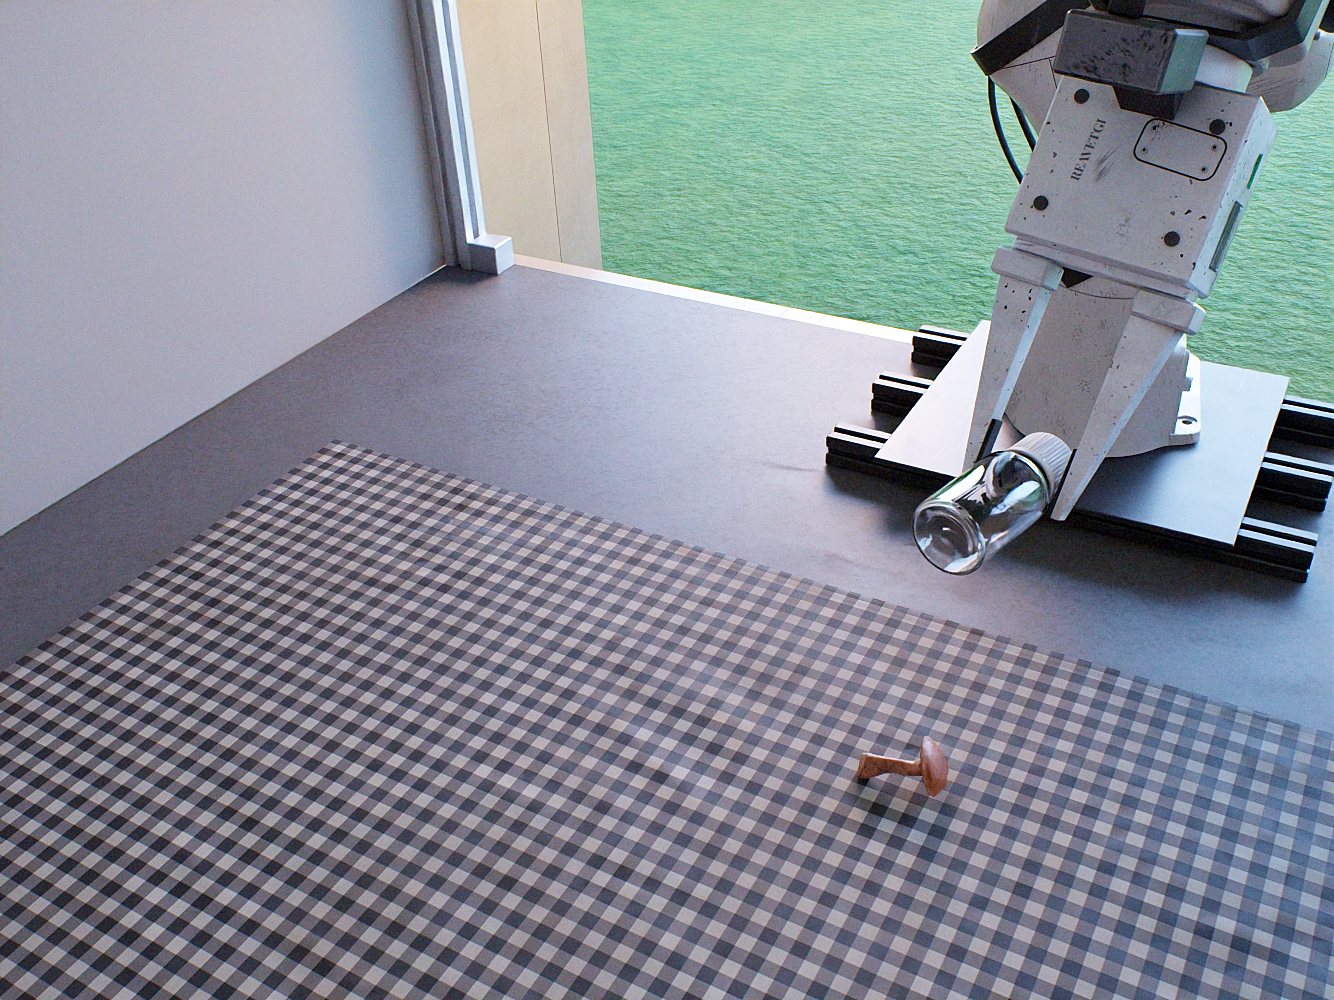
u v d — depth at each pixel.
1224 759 0.847
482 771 0.870
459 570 1.061
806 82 4.622
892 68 4.715
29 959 0.761
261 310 1.342
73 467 1.186
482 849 0.814
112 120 1.133
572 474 1.176
